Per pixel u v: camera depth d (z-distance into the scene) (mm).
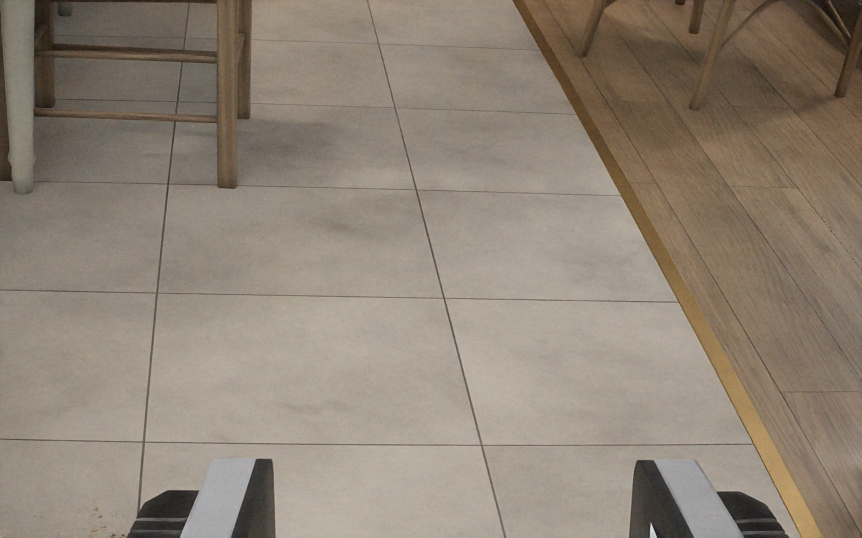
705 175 3034
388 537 1885
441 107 3258
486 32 3763
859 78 3698
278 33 3633
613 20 3950
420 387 2217
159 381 2173
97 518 1867
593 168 3018
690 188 2967
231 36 2609
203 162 2895
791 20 4110
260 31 3637
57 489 1915
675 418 2192
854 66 3508
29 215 2630
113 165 2851
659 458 2093
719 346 2395
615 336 2401
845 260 2725
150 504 170
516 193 2876
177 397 2139
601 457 2086
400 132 3109
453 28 3772
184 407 2117
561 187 2919
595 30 3618
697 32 3903
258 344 2292
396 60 3515
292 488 1963
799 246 2764
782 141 3247
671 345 2389
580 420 2168
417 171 2933
